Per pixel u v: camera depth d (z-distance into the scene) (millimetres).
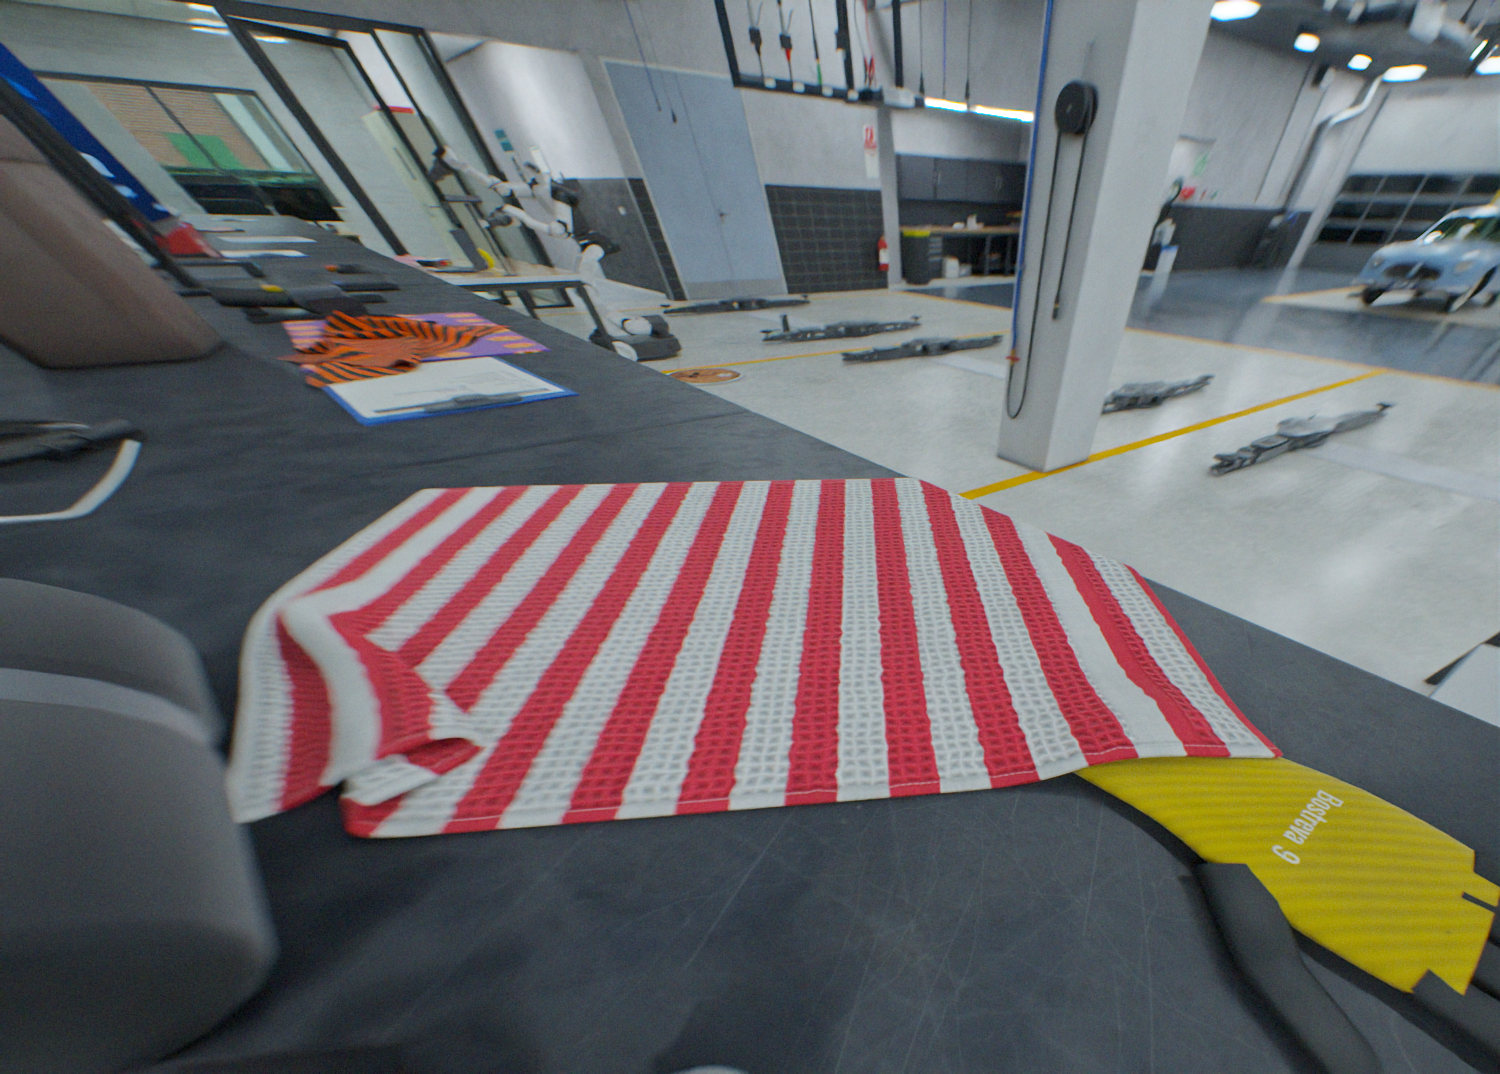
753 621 315
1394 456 3141
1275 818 209
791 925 186
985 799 227
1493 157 11443
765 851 207
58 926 118
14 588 202
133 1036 134
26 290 640
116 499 420
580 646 293
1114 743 230
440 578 341
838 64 6390
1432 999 164
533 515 411
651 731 248
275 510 412
